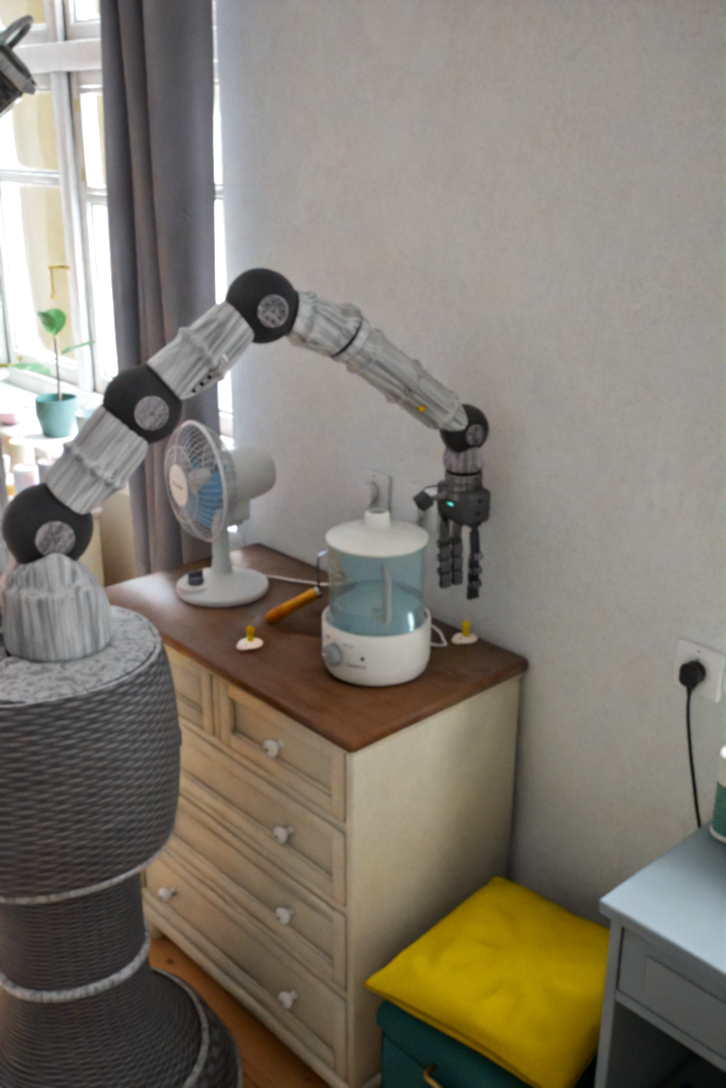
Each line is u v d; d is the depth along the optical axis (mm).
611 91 1600
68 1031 1794
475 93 1782
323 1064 2024
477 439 1837
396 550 1775
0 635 1710
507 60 1721
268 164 2200
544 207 1735
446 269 1916
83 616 1617
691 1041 1401
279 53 2100
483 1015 1652
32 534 1566
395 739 1789
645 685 1808
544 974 1709
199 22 2129
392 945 1931
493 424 1920
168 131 2139
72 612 1604
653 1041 1609
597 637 1860
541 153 1715
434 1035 1741
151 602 2180
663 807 1840
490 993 1682
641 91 1565
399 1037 1790
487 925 1816
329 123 2045
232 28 2184
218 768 2073
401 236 1977
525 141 1732
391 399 1779
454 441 1838
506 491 1934
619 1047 1536
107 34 2198
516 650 2007
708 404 1603
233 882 2128
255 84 2172
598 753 1919
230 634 2045
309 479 2341
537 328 1800
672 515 1693
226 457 2122
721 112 1486
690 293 1583
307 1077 2149
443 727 1866
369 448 2176
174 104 2132
